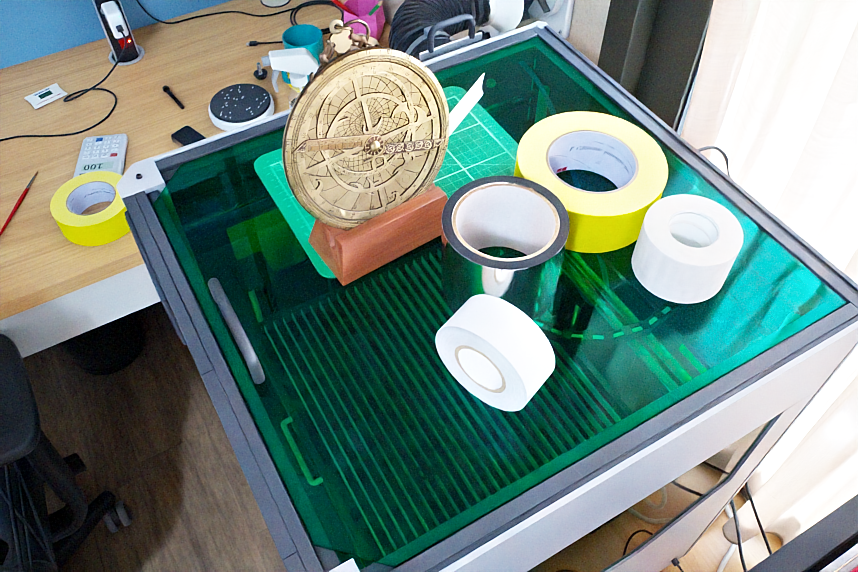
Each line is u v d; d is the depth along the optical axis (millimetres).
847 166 675
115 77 1522
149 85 1504
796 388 637
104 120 1435
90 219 1207
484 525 496
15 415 1089
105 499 1657
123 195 694
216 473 1806
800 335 589
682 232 628
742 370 569
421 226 639
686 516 826
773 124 738
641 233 607
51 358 2018
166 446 1852
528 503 505
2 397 1108
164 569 1665
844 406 746
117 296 1281
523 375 496
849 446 777
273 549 1690
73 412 1914
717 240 596
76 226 1197
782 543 1057
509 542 499
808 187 698
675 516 1050
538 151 652
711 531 1117
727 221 600
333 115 560
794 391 641
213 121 1411
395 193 625
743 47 723
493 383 538
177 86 1501
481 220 620
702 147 770
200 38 1606
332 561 487
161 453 1841
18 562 1151
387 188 620
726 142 787
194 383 1965
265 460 526
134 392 1949
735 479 821
